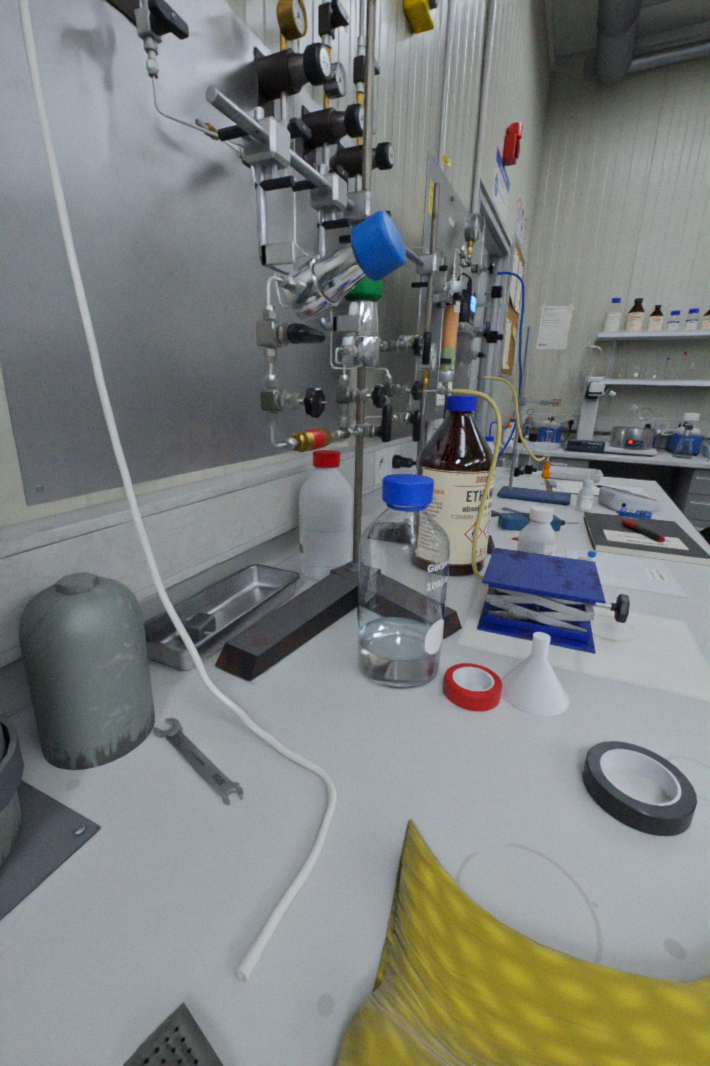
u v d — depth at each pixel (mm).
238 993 256
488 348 2820
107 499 544
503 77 1951
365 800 377
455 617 642
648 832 354
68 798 372
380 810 369
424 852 302
